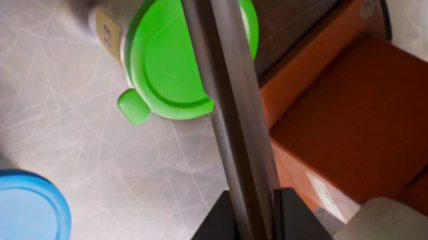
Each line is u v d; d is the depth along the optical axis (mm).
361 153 566
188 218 631
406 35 695
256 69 603
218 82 140
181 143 591
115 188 572
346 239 489
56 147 525
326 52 621
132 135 559
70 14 487
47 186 457
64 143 527
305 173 600
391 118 575
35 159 519
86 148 540
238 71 161
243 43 192
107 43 465
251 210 150
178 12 424
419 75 590
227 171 151
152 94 436
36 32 478
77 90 515
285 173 657
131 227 598
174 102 450
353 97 604
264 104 605
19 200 451
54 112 512
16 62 479
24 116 499
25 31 474
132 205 589
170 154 589
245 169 147
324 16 622
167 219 617
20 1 463
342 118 596
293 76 611
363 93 603
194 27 138
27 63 484
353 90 609
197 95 458
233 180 151
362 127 582
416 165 539
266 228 154
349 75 621
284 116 623
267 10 583
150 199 597
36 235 470
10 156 506
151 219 607
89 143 540
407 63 603
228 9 167
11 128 498
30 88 493
